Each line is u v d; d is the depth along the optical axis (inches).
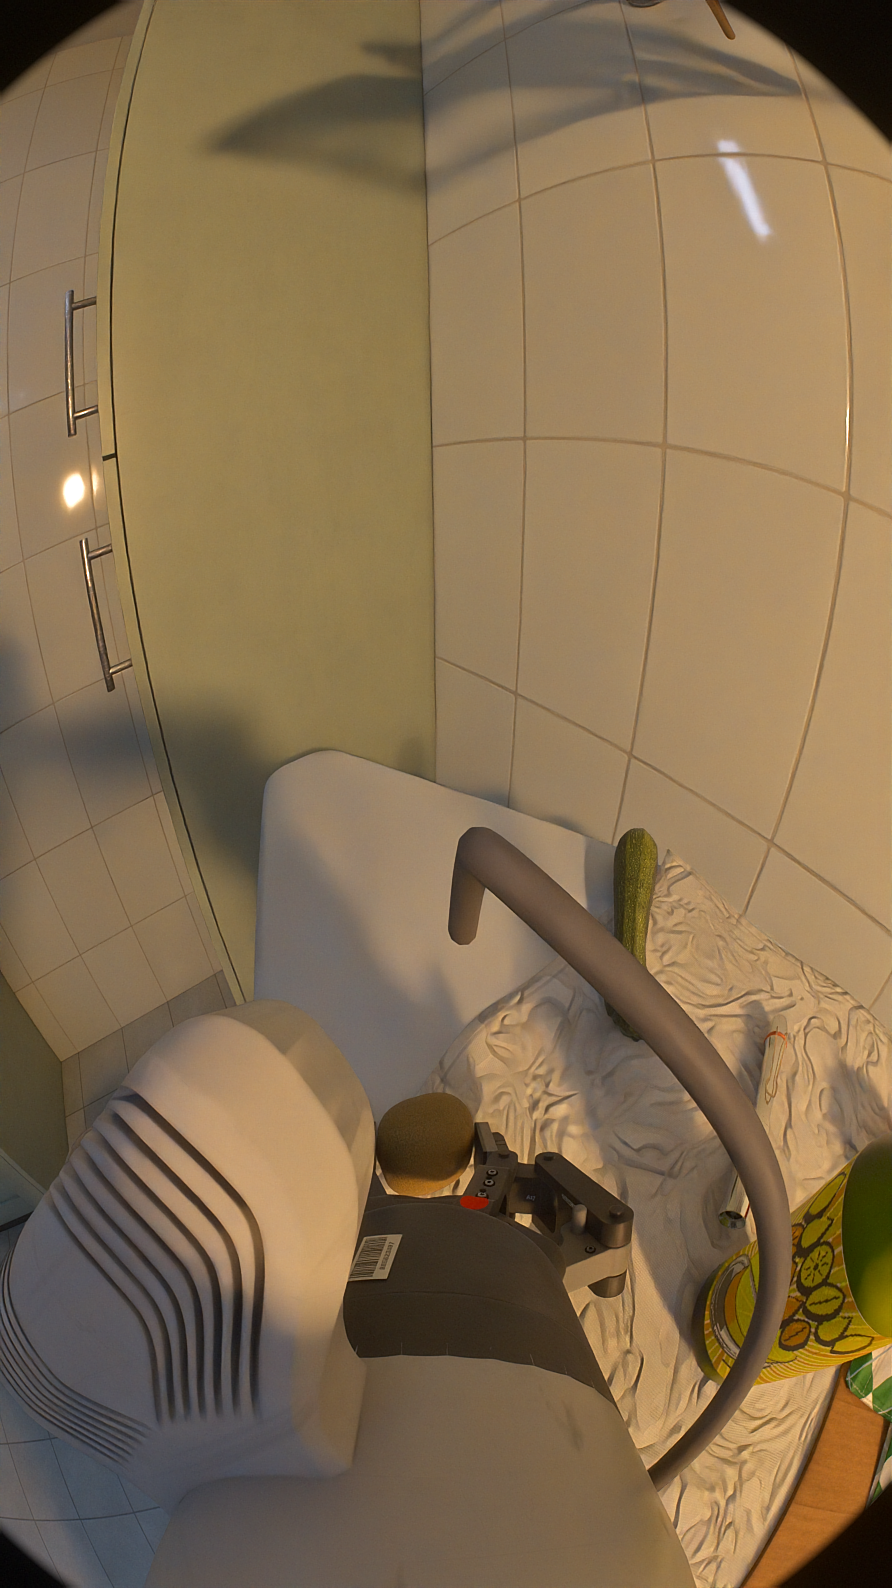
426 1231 2.73
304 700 25.05
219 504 17.81
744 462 10.94
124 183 6.81
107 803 38.55
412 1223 2.84
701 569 14.07
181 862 46.77
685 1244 5.86
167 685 19.45
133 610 17.04
